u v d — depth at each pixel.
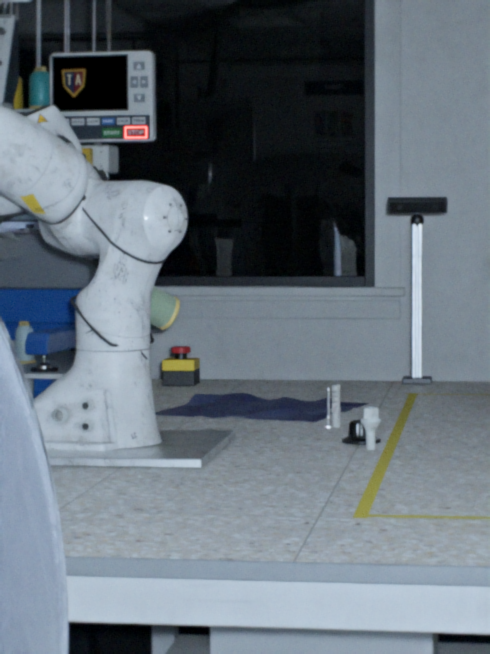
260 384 3.494
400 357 4.939
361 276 4.948
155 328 5.053
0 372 0.727
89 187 2.449
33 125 2.293
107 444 2.405
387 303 4.924
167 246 2.401
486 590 1.668
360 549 1.744
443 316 4.911
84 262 4.699
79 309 2.453
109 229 2.402
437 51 4.864
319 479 2.214
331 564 1.678
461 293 4.898
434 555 1.711
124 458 2.331
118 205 2.392
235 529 1.860
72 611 1.730
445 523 1.890
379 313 4.929
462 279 4.895
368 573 1.673
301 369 4.989
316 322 4.973
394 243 4.911
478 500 2.043
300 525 1.883
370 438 2.493
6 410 0.728
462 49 4.852
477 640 4.527
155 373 5.062
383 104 4.891
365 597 1.686
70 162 2.331
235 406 3.025
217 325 5.022
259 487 2.151
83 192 2.360
